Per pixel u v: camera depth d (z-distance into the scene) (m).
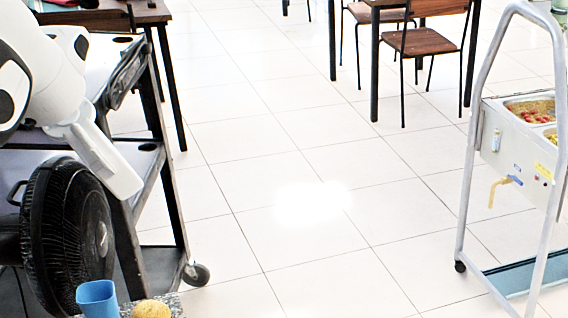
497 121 2.539
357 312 2.807
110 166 0.758
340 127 4.116
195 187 3.451
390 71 4.879
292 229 3.233
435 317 2.823
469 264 2.940
